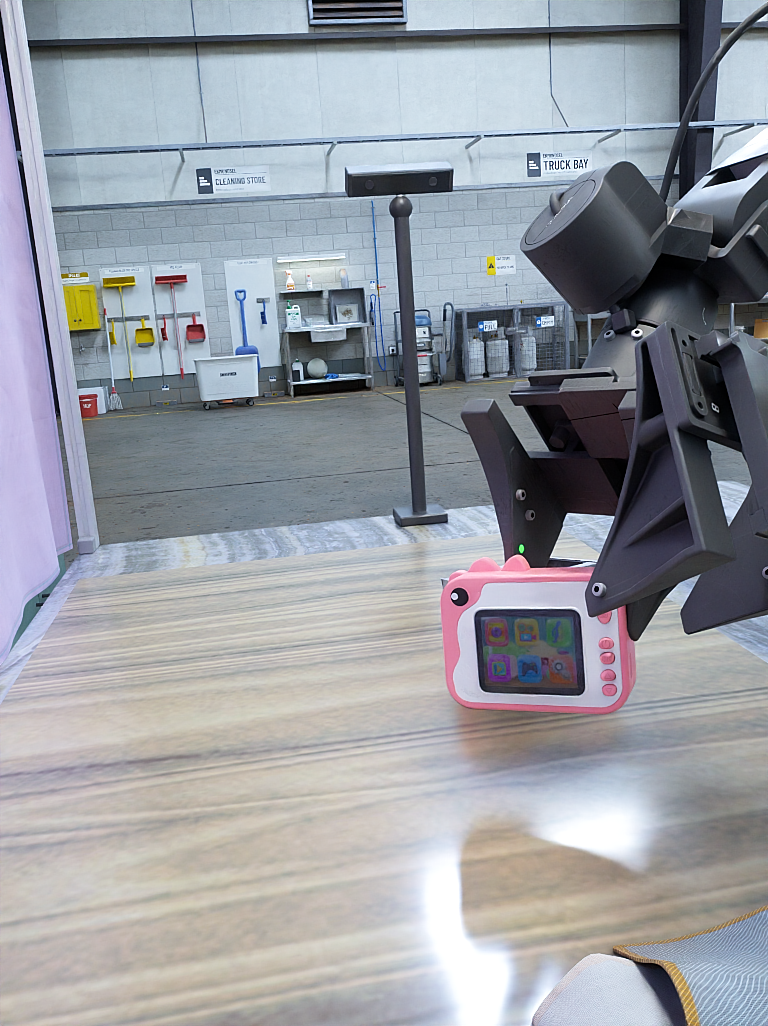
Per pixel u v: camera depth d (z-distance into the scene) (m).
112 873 0.435
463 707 0.587
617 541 0.392
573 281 0.491
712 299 0.515
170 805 0.493
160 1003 0.349
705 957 0.328
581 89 12.276
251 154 11.737
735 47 12.511
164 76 11.376
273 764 0.530
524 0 11.915
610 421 0.453
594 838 0.435
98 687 0.663
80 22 11.094
